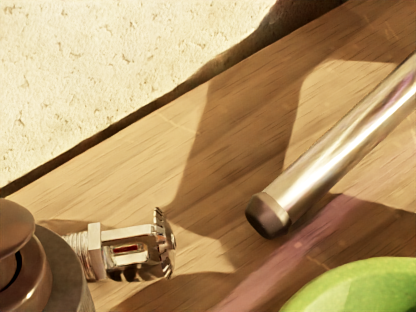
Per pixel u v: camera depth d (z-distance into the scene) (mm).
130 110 463
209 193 410
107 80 440
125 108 460
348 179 405
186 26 450
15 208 168
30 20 391
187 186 415
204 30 460
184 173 420
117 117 460
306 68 457
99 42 423
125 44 433
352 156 380
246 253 385
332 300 328
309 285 329
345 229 386
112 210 411
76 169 431
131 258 384
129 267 384
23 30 392
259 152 423
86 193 420
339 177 382
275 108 441
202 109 447
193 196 410
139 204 412
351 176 406
